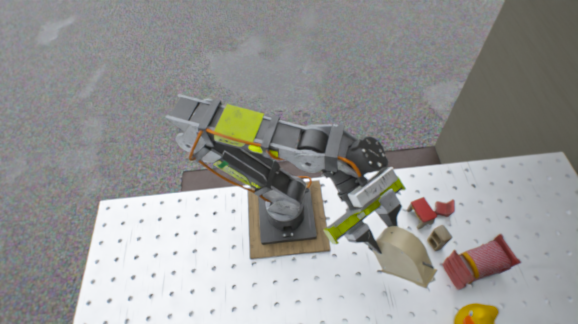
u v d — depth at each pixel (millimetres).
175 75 2522
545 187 975
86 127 2311
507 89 1354
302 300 856
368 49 2544
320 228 938
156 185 2043
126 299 883
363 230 671
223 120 663
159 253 941
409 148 2073
